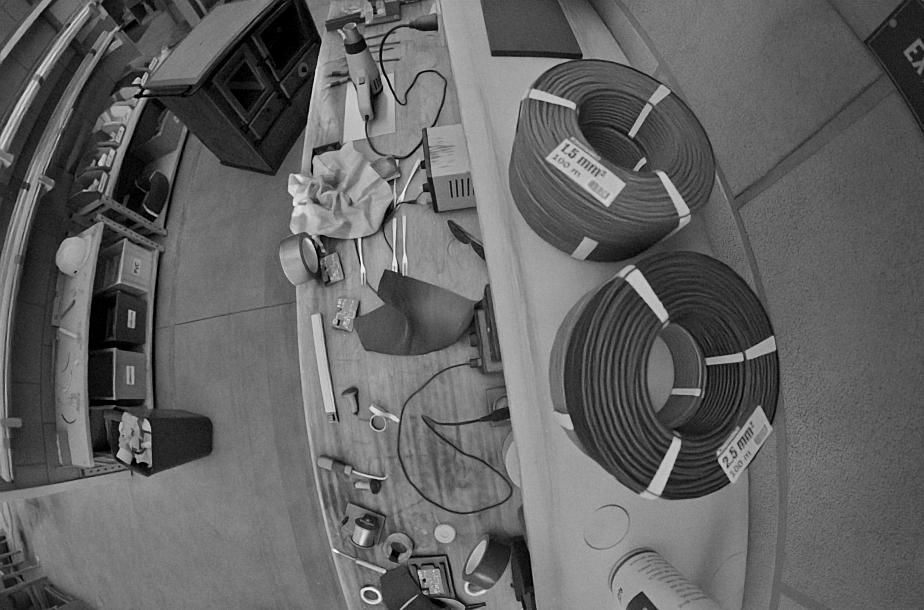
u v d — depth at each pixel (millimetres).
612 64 264
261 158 1644
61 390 958
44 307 946
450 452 674
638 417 199
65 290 1071
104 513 1323
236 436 1507
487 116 371
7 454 471
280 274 1684
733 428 198
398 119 835
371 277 746
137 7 2282
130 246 1423
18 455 616
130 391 1323
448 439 679
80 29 741
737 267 309
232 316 1637
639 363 208
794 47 151
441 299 731
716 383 238
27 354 801
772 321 263
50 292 994
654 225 231
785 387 247
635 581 229
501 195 348
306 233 698
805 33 134
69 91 867
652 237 256
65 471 895
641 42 363
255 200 1779
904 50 60
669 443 197
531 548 279
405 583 590
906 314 114
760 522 262
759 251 270
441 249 759
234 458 1481
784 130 199
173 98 1113
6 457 462
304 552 1390
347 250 758
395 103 848
